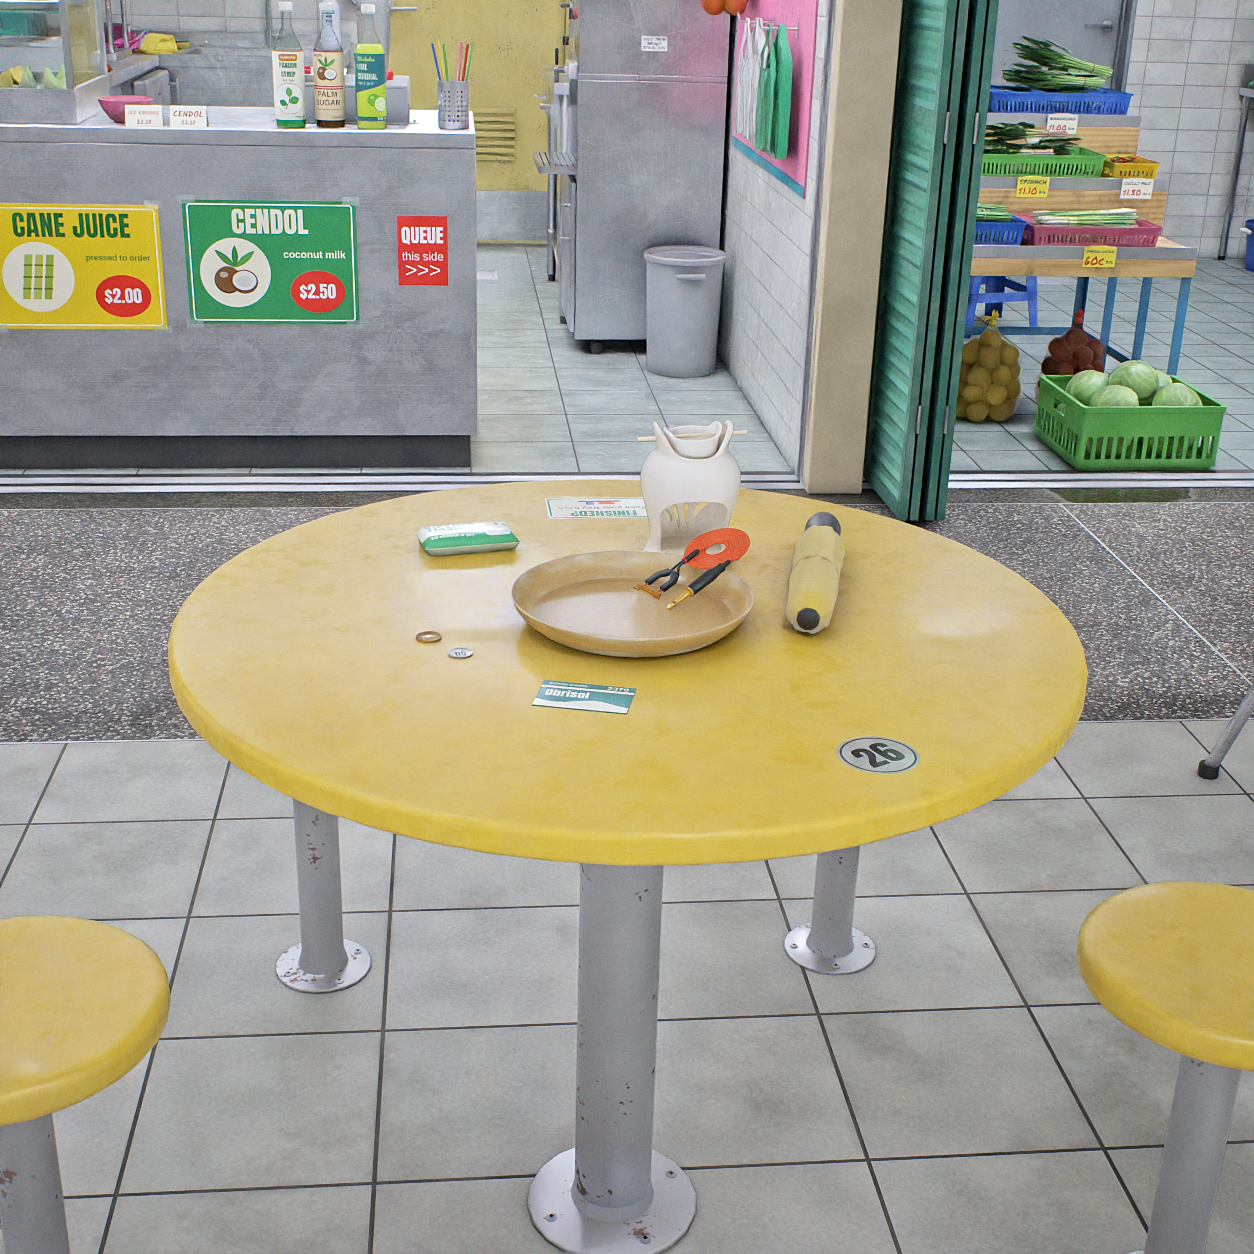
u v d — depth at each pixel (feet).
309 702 4.803
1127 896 5.829
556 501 6.557
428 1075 7.134
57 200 13.878
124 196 13.920
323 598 5.548
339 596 5.569
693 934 8.199
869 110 13.523
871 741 4.666
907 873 8.793
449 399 14.865
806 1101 7.044
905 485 13.853
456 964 7.905
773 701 4.896
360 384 14.732
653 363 18.620
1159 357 20.106
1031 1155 6.767
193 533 13.373
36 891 8.395
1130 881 8.779
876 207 13.832
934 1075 7.229
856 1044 7.417
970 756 4.600
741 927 8.269
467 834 4.214
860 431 14.574
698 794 4.353
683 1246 6.244
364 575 5.755
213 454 14.942
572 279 18.990
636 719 4.759
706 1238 6.285
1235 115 25.910
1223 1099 5.618
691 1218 6.356
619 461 15.521
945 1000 7.745
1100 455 15.588
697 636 5.107
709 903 8.466
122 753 9.811
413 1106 6.943
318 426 14.840
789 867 8.816
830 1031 7.500
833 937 7.977
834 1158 6.718
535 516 6.386
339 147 13.944
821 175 13.954
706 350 18.497
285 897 8.408
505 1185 6.521
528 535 6.183
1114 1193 6.573
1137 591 12.751
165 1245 6.174
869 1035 7.481
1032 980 7.914
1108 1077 7.249
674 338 18.348
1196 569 13.241
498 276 23.665
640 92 18.269
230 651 5.123
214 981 7.724
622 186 18.639
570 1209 6.357
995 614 5.581
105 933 5.442
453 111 14.388
